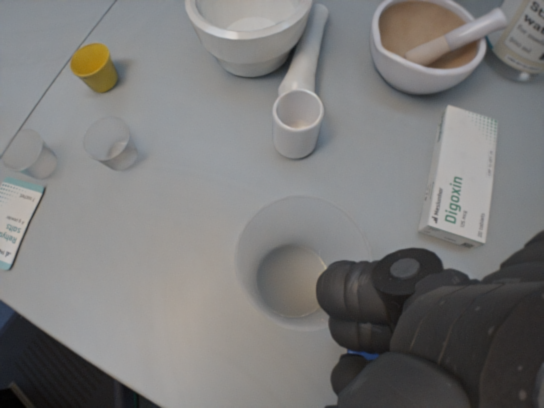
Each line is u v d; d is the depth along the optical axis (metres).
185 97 0.321
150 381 0.242
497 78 0.289
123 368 0.248
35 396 0.864
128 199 0.293
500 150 0.266
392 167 0.273
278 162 0.287
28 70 0.364
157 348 0.250
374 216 0.262
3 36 0.394
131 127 0.318
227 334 0.247
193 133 0.307
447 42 0.254
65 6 0.395
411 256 0.067
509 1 0.236
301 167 0.283
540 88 0.280
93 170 0.307
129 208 0.290
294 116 0.285
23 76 0.362
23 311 0.272
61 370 0.880
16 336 0.926
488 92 0.285
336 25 0.329
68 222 0.293
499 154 0.265
